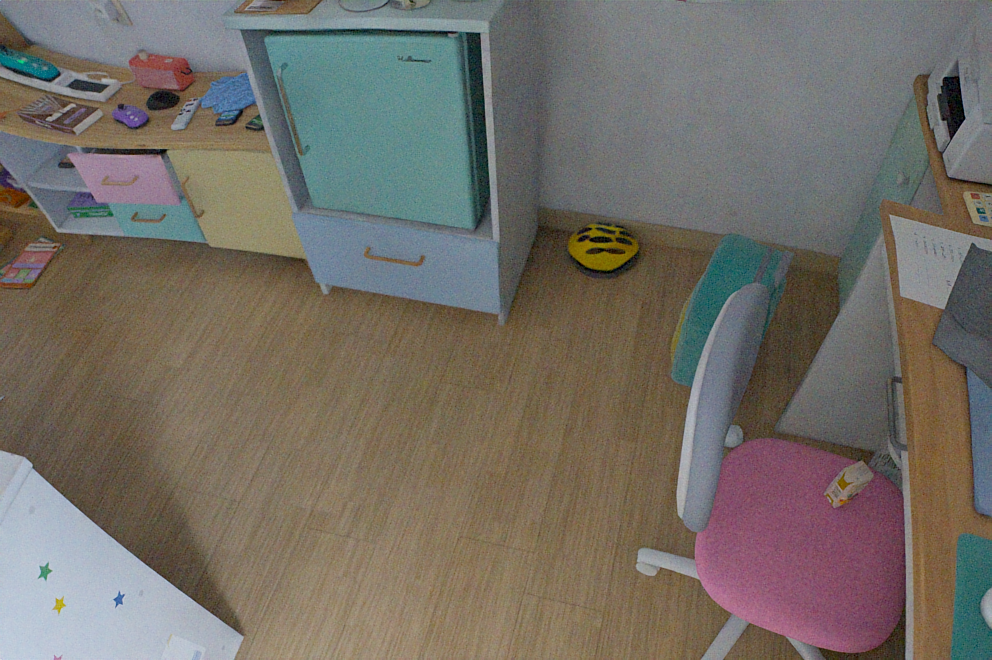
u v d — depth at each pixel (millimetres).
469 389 1812
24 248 2205
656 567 1489
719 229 1994
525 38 1461
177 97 1748
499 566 1542
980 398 833
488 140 1415
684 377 1746
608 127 1794
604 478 1657
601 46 1586
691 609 1479
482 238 1664
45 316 2024
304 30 1303
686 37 1501
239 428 1762
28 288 2094
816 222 1875
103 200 1838
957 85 1271
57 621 884
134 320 1984
